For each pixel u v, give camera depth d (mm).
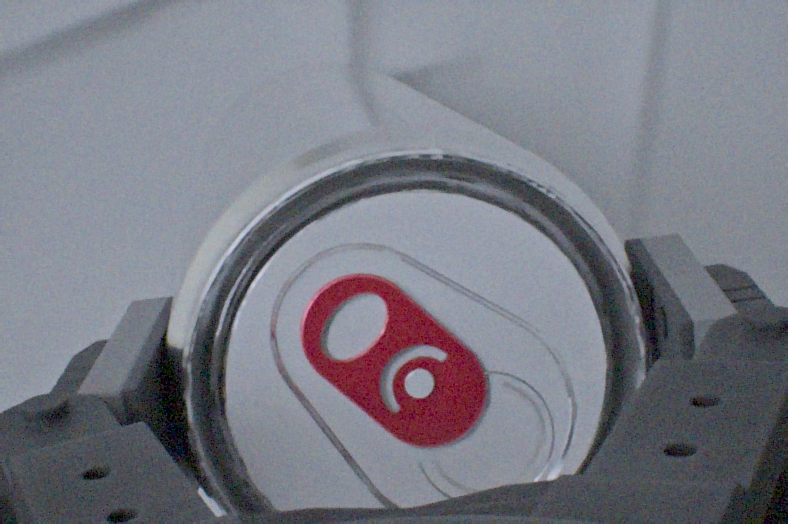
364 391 153
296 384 153
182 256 177
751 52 302
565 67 297
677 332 142
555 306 154
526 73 296
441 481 157
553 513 86
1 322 291
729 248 310
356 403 153
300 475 154
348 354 153
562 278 154
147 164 289
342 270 151
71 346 294
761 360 125
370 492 156
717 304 145
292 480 154
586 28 296
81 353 169
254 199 151
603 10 296
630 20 297
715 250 310
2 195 285
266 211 147
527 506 106
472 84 295
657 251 166
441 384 154
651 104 301
